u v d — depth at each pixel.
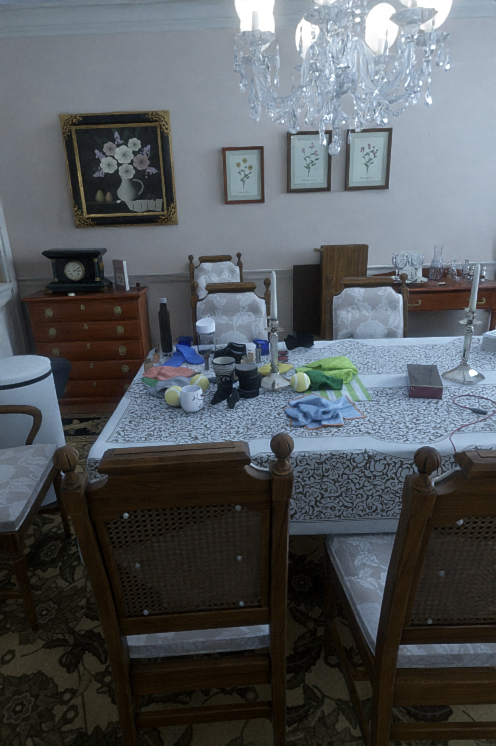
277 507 0.829
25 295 3.610
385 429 1.369
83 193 3.335
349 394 1.611
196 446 0.769
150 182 3.314
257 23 1.348
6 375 2.095
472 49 3.042
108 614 0.950
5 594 1.610
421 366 1.716
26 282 3.562
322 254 3.304
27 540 2.114
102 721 1.365
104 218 3.368
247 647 1.087
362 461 1.250
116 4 2.910
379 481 1.277
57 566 1.956
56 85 3.126
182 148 3.252
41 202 3.378
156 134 3.209
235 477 0.793
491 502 0.754
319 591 1.785
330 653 1.527
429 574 0.868
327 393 1.626
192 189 3.342
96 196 3.348
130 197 3.349
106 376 3.478
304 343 2.122
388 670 0.973
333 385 1.643
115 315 3.319
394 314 2.232
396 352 2.022
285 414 1.486
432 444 1.268
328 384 1.640
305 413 1.440
